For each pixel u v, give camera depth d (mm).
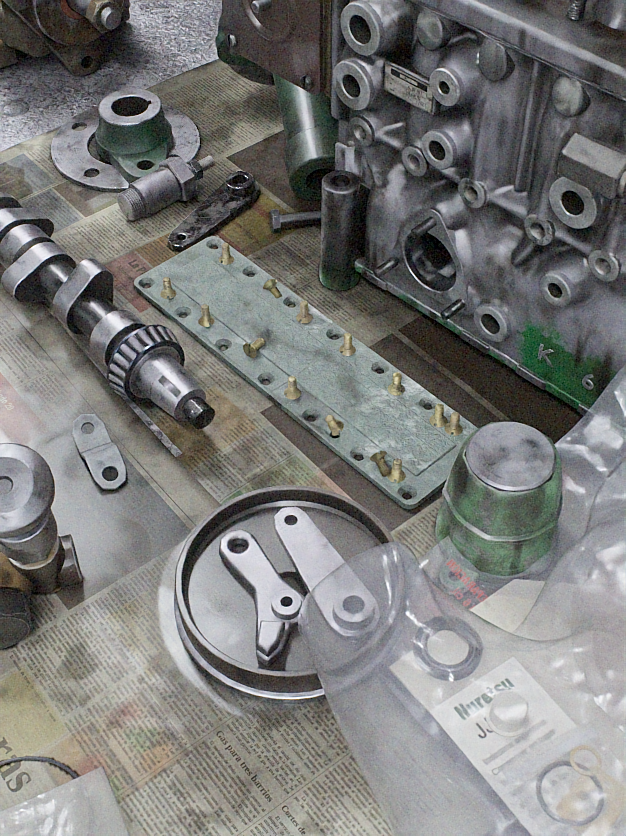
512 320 631
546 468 543
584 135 514
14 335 695
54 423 648
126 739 522
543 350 629
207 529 580
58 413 653
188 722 528
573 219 552
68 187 790
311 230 759
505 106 562
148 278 723
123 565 585
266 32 648
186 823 497
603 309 588
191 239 746
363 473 621
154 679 543
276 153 815
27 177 798
